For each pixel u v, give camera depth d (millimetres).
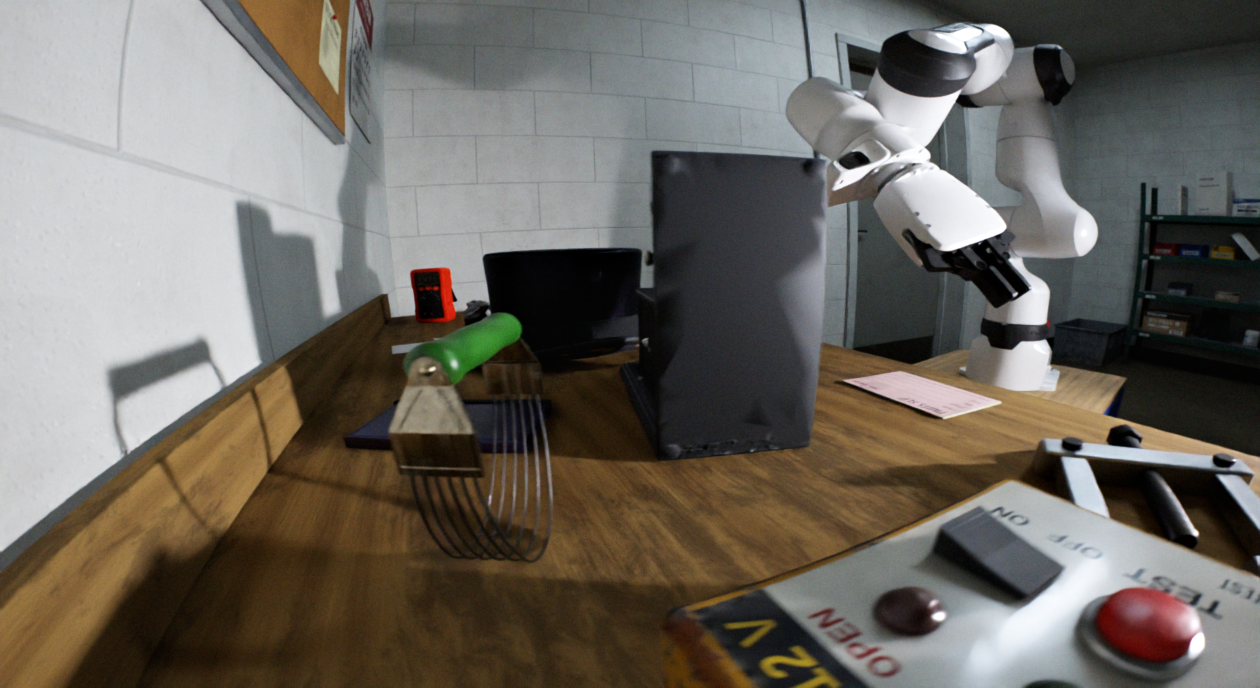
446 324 949
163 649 116
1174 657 56
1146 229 2516
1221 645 56
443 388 150
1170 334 2286
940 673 75
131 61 168
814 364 305
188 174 253
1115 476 213
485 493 270
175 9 194
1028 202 655
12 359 109
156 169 213
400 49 1320
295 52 403
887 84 431
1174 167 2221
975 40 409
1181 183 2207
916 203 407
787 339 298
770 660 86
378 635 148
